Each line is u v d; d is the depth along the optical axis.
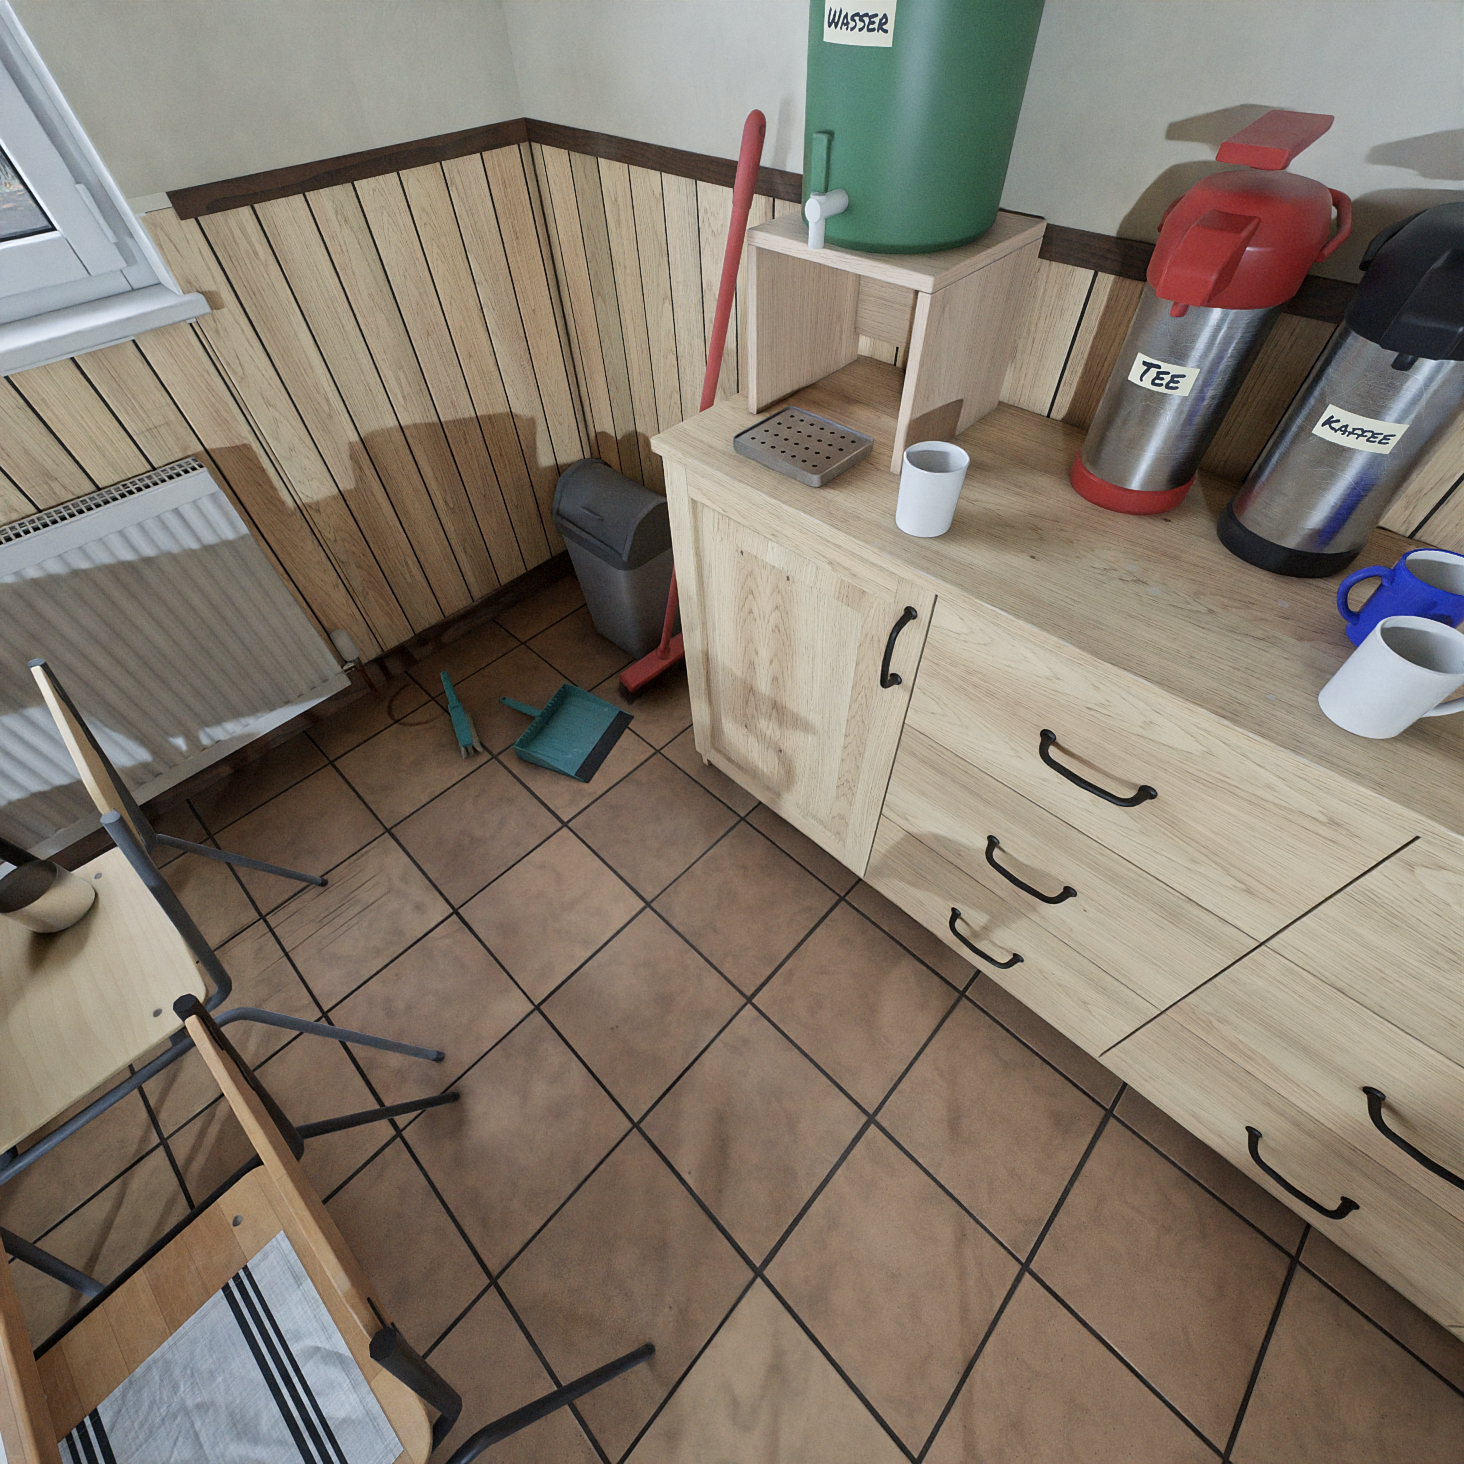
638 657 1.998
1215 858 0.808
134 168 1.135
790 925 1.486
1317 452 0.740
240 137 1.204
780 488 0.980
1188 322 0.750
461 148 1.441
